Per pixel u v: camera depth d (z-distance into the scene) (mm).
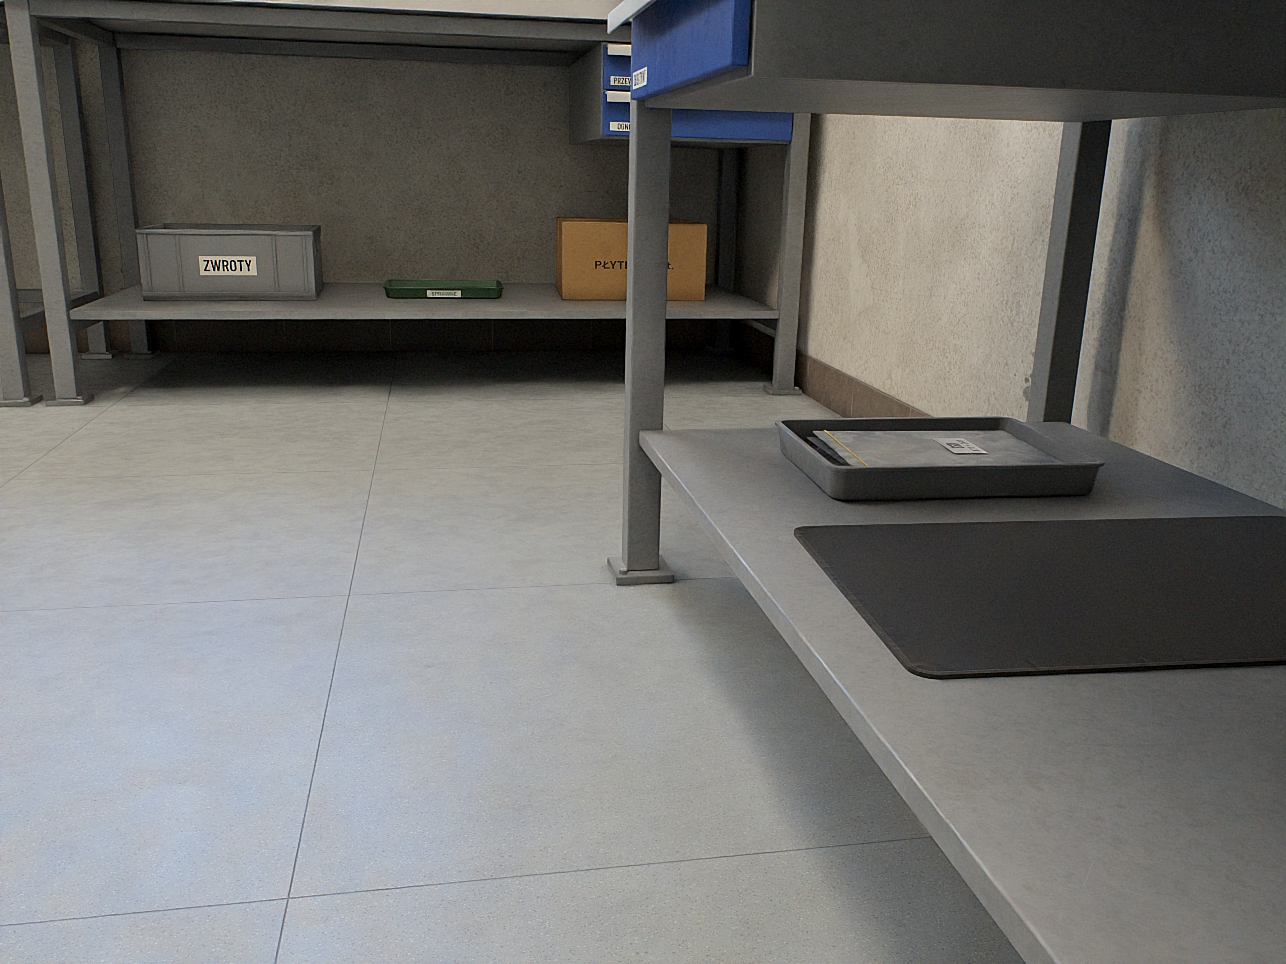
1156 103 1039
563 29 2406
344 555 1526
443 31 2363
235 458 2016
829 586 878
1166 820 565
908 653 749
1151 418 1411
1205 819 567
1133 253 1437
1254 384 1231
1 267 2328
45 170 2292
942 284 1984
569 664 1204
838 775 993
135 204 2949
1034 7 881
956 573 904
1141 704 691
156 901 802
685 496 1144
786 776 989
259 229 2868
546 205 3208
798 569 915
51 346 2391
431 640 1257
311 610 1334
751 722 1085
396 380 2793
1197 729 661
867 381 2346
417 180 3122
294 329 3171
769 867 858
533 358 3170
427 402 2539
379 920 787
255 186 3047
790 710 1112
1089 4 889
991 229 1803
